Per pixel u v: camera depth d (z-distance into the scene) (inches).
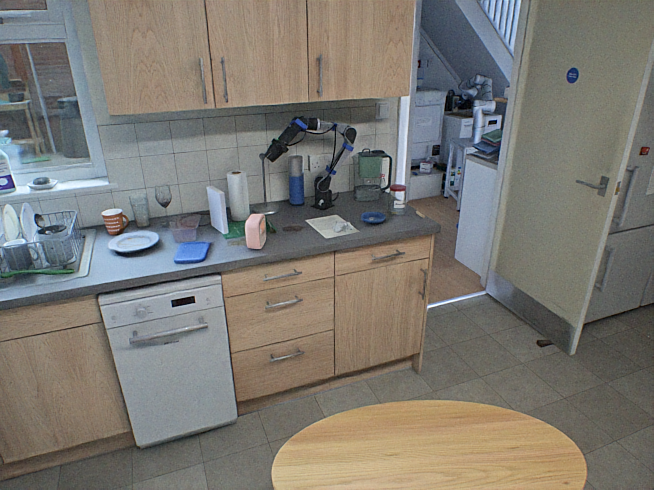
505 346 107.56
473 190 135.64
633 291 114.94
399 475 57.29
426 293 90.49
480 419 65.48
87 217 83.20
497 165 124.41
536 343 108.06
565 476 56.66
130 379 71.47
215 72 69.96
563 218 99.47
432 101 199.57
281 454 60.42
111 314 65.97
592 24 85.59
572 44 90.50
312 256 77.40
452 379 97.55
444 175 204.77
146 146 82.13
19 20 73.11
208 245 74.73
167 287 67.99
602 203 89.59
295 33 71.95
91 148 83.82
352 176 99.83
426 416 66.18
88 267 68.71
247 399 84.56
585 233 94.51
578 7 87.85
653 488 72.98
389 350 93.02
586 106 89.70
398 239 80.67
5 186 77.76
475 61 201.08
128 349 69.31
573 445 60.97
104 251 74.13
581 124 91.45
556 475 56.83
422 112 199.58
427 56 216.45
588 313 111.35
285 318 80.44
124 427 77.21
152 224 84.57
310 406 90.95
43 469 77.50
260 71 72.31
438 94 198.82
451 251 154.80
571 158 95.06
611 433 83.47
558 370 99.57
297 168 88.85
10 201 77.54
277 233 80.08
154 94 68.07
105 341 69.83
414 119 199.30
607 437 82.66
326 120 92.60
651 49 76.22
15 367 66.26
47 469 77.71
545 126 100.39
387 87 81.23
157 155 83.43
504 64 190.87
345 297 83.46
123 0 62.00
